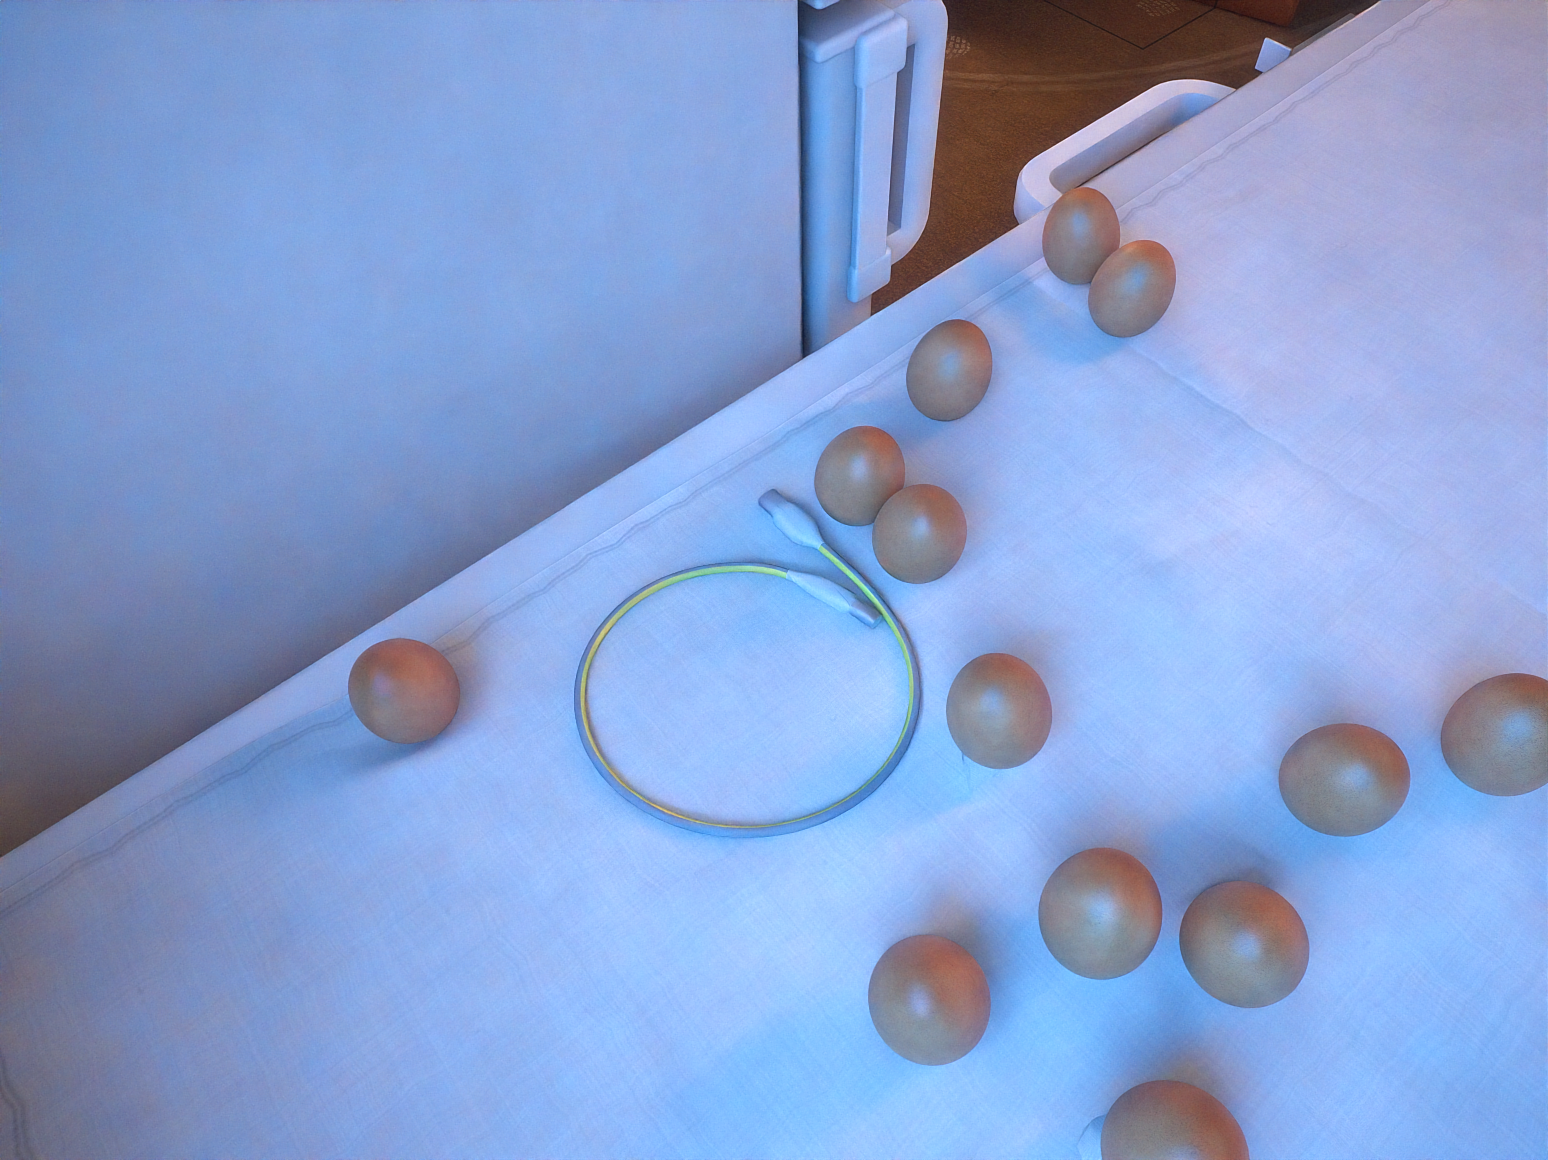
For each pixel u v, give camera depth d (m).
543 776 0.476
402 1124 0.398
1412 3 0.817
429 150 0.456
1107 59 2.213
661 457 0.581
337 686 0.506
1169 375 0.603
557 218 0.522
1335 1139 0.387
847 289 0.711
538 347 0.565
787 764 0.476
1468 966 0.419
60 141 0.366
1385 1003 0.412
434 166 0.462
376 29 0.411
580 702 0.489
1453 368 0.600
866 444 0.505
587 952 0.432
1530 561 0.525
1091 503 0.553
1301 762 0.427
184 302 0.428
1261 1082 0.398
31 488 0.435
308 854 0.458
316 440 0.510
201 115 0.390
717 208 0.587
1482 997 0.412
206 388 0.457
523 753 0.480
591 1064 0.408
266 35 0.387
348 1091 0.405
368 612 0.606
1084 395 0.596
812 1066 0.405
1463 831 0.450
